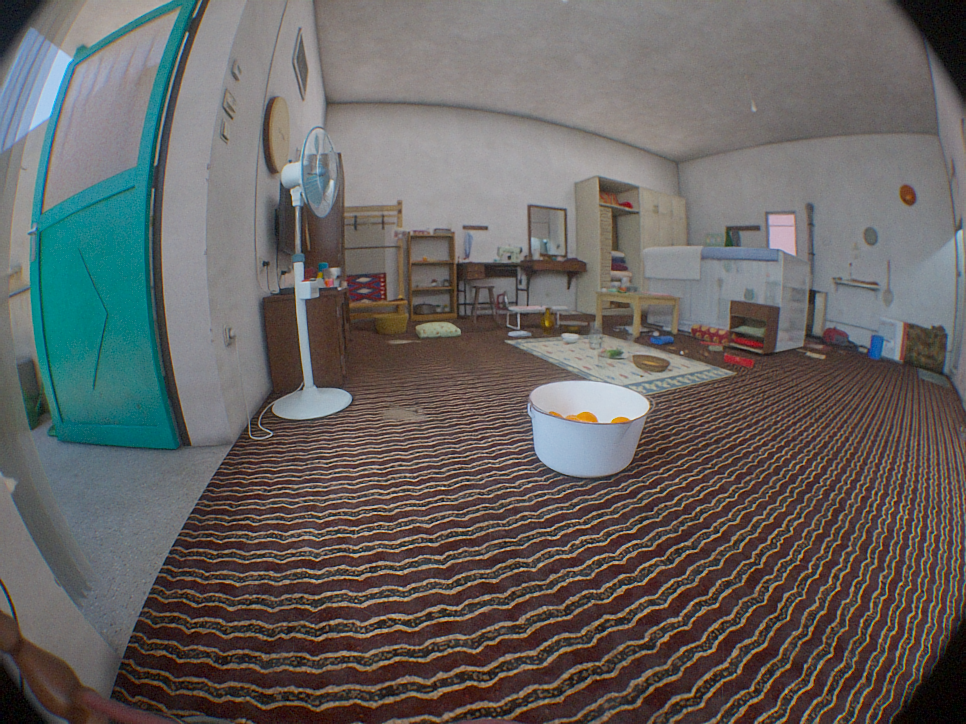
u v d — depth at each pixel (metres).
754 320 2.555
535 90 3.694
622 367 2.098
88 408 0.845
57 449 0.736
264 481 0.881
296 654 0.376
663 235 5.140
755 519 0.616
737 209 4.592
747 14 1.199
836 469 0.685
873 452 0.679
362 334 3.545
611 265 5.142
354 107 3.853
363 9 1.920
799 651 0.237
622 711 0.277
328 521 0.743
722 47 1.841
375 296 4.432
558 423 0.892
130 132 0.659
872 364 1.894
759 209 4.142
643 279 5.185
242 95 0.978
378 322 3.491
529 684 0.354
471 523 0.762
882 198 1.852
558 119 4.576
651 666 0.343
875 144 1.617
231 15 0.655
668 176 5.665
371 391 1.727
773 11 0.972
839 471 0.669
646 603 0.476
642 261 5.105
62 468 0.637
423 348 2.767
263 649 0.367
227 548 0.587
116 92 0.564
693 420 1.247
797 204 3.388
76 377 0.804
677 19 1.695
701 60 2.210
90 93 0.497
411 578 0.587
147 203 0.767
